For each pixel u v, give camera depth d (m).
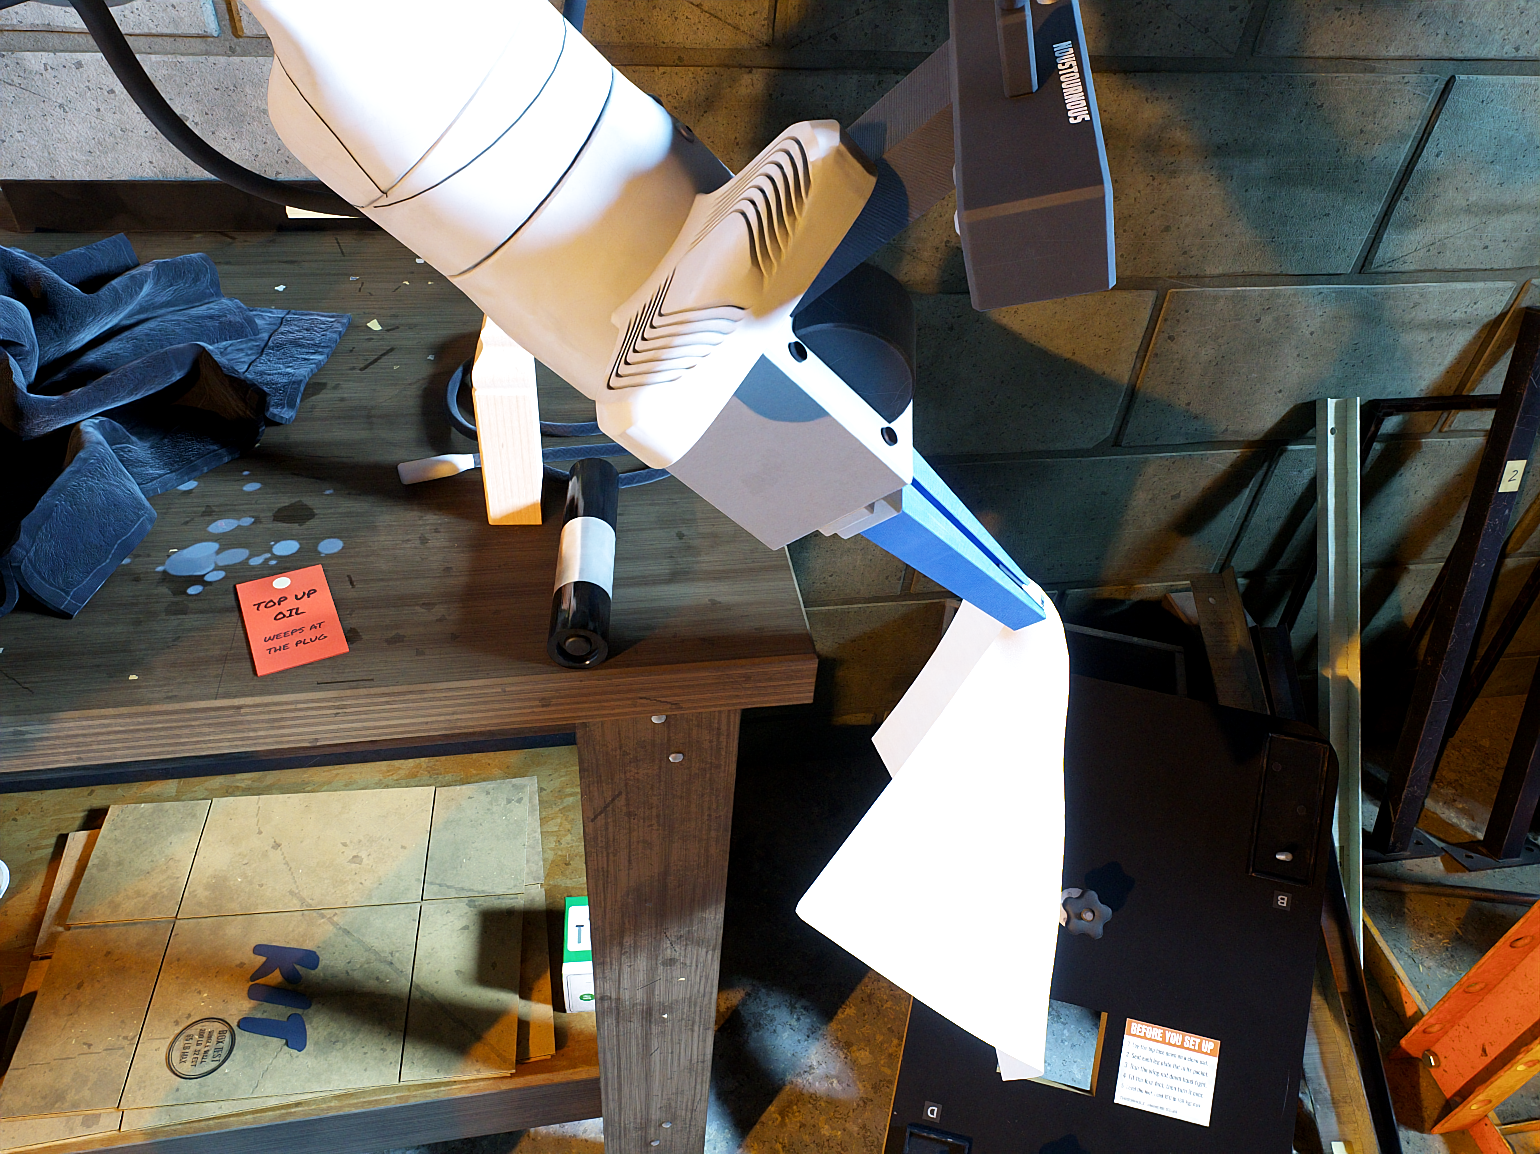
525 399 0.543
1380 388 1.226
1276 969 1.047
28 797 1.102
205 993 0.951
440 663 0.518
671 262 0.273
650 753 0.614
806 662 0.540
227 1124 0.898
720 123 0.905
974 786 0.447
